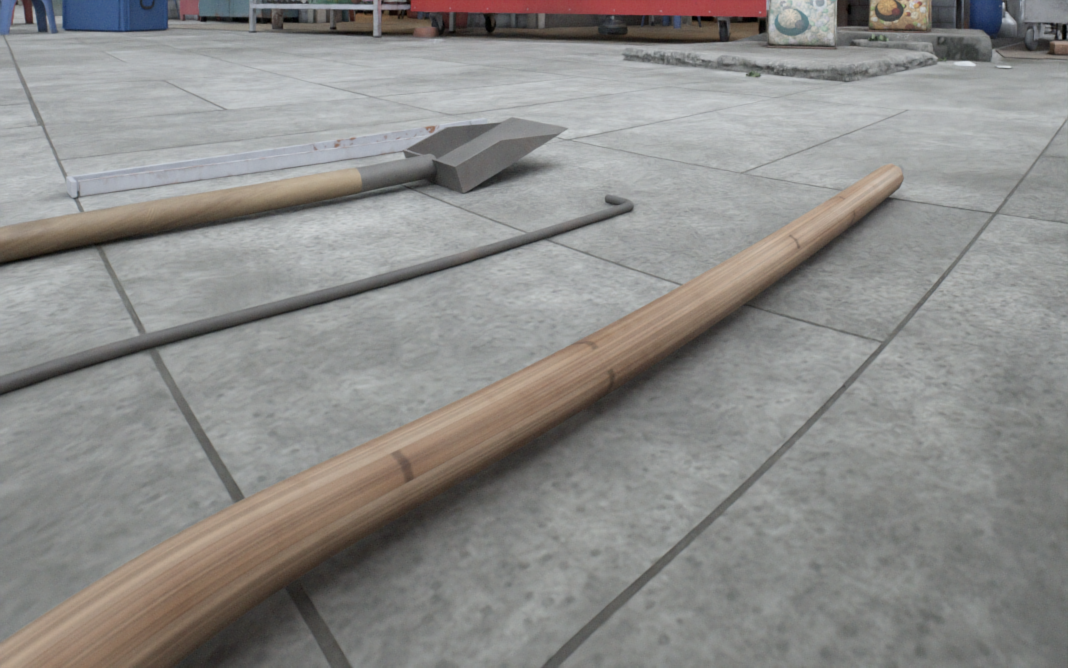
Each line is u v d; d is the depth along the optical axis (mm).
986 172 726
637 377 321
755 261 400
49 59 1786
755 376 321
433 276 440
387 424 266
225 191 506
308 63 1934
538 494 229
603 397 301
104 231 425
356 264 450
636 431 273
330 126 963
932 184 685
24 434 232
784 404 294
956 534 201
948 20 4067
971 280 429
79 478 211
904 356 333
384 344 339
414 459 201
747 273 386
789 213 600
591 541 204
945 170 744
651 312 324
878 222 567
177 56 2032
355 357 322
